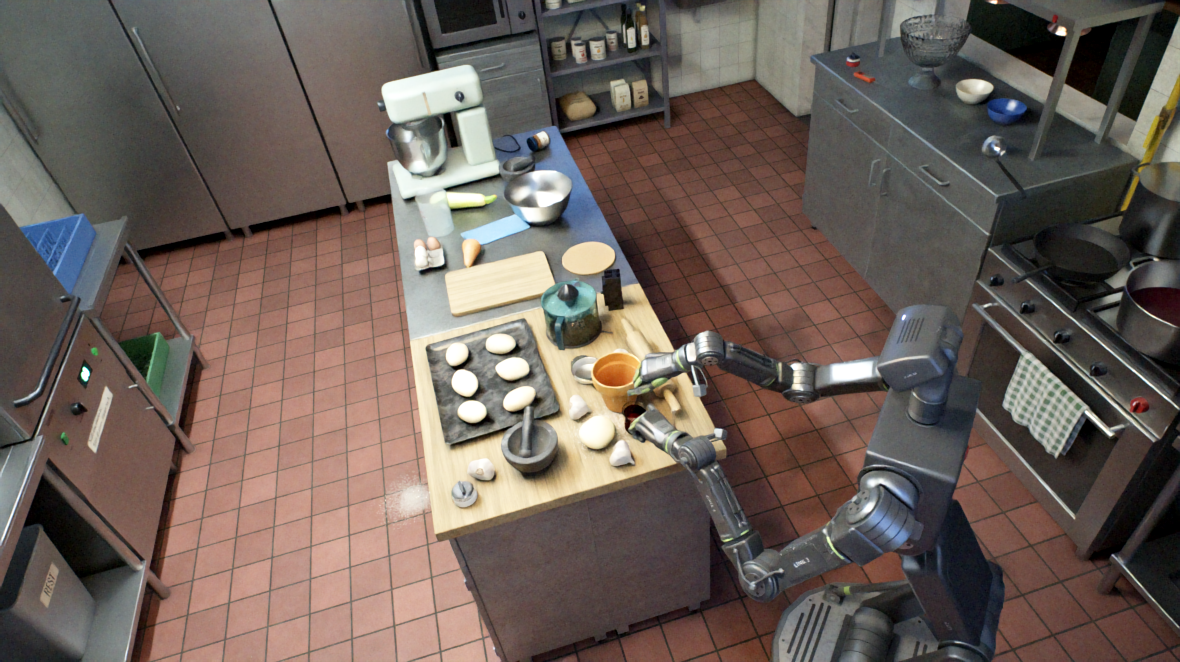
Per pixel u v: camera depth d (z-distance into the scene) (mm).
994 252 2547
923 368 1294
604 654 2521
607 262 2613
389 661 2572
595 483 1931
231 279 4362
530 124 4772
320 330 3938
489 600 2156
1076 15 2401
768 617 2564
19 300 2418
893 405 1489
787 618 2296
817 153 3806
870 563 2677
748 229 4257
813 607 2312
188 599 2823
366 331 3897
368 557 2886
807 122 5120
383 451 3278
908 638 2217
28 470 2187
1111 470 2263
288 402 3559
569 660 2517
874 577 2636
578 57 4808
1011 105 2945
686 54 5414
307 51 4016
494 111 4652
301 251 4513
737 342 3581
